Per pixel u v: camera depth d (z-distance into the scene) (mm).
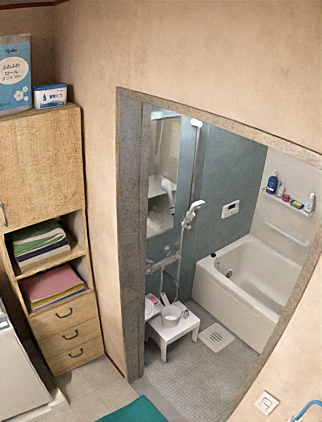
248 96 613
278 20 489
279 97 554
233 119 666
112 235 1371
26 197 1251
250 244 2890
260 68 565
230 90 646
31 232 1521
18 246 1413
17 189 1207
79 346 1917
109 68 1011
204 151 2050
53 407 1656
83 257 1697
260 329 2172
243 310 2278
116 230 1321
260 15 515
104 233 1440
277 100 560
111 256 1454
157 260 2248
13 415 1478
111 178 1221
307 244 2440
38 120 1138
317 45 449
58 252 1545
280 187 2496
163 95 830
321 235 558
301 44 473
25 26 1226
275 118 578
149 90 873
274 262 2742
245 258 2945
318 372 633
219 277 2432
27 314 1541
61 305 1661
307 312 634
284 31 489
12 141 1105
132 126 1089
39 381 1493
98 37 1013
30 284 1667
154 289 2393
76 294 1727
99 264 1627
